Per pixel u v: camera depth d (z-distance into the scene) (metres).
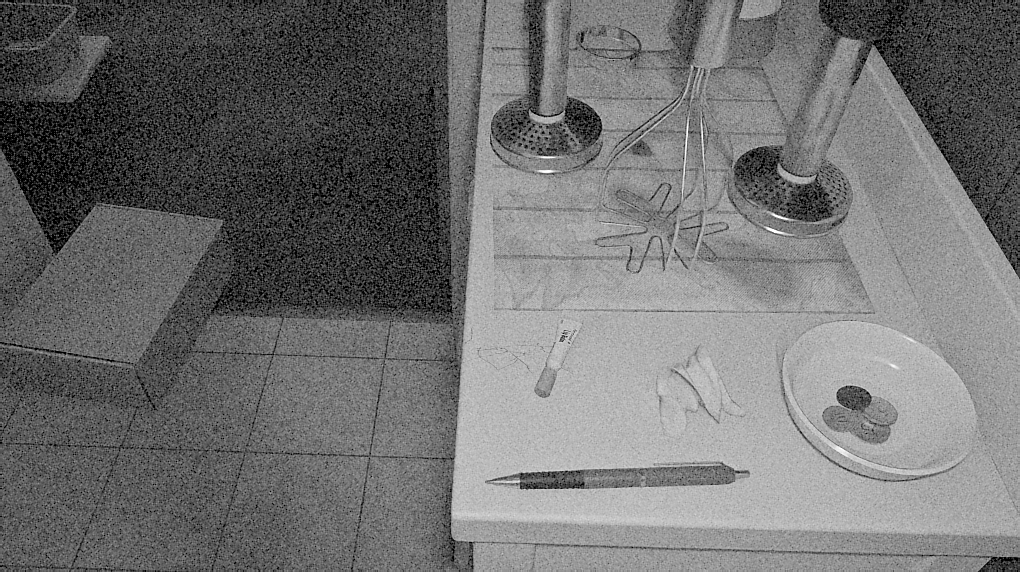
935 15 0.565
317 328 1.658
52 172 1.980
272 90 2.284
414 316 1.686
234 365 1.581
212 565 1.292
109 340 1.436
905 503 0.417
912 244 0.529
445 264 1.719
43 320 1.462
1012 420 0.420
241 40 2.477
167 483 1.393
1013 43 0.476
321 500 1.381
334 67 2.384
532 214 0.568
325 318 1.677
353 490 1.397
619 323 0.499
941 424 0.437
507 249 0.541
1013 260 0.470
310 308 1.691
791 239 0.560
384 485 1.406
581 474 0.411
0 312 1.556
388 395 1.544
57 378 1.458
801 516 0.409
